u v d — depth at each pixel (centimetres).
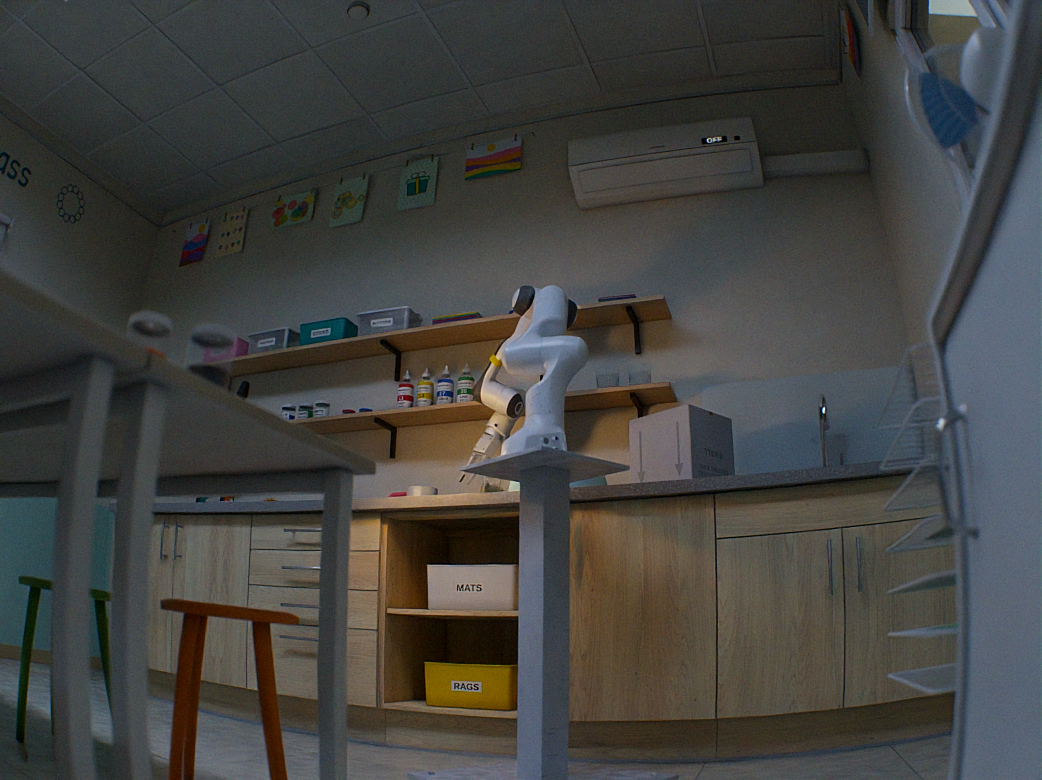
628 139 318.1
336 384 354.8
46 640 320.5
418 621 275.7
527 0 291.6
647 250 321.3
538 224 343.5
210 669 267.7
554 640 194.5
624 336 313.2
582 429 307.4
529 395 216.4
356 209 382.2
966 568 74.9
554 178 348.6
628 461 297.1
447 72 339.7
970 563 73.6
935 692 84.2
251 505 277.6
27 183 328.5
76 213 370.5
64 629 68.6
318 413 335.9
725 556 219.3
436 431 329.2
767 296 297.2
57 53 280.5
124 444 86.5
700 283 308.7
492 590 249.5
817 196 301.8
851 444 267.5
